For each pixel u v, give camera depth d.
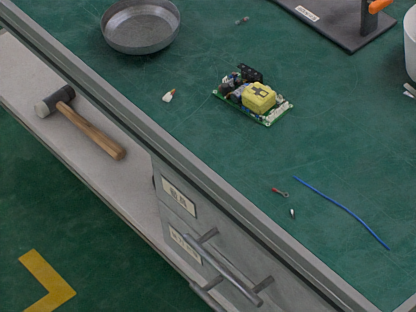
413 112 1.449
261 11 1.610
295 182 1.381
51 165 2.538
